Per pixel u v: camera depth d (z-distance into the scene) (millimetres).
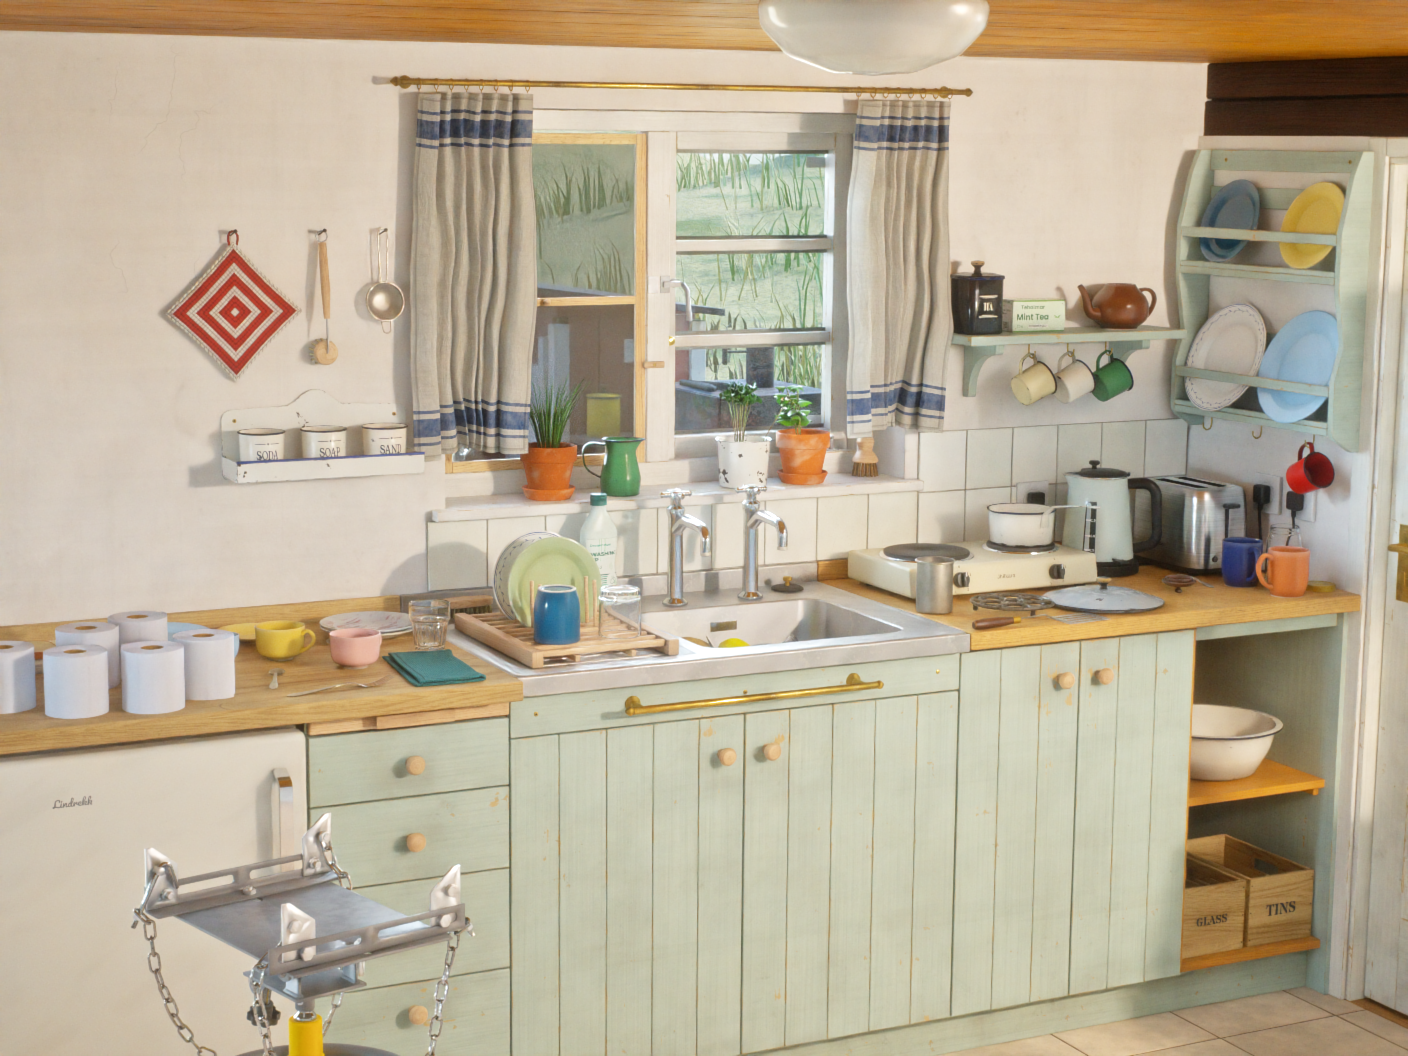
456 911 3238
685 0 3131
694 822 4426
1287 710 5234
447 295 4618
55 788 3845
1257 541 5118
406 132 4590
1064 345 5338
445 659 4289
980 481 5281
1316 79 5082
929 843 4667
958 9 2311
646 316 5024
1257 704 5323
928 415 5123
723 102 4878
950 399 5225
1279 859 5266
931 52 2335
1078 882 4844
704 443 5167
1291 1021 5030
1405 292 4912
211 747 3952
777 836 4510
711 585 5008
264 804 4006
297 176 4510
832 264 5246
